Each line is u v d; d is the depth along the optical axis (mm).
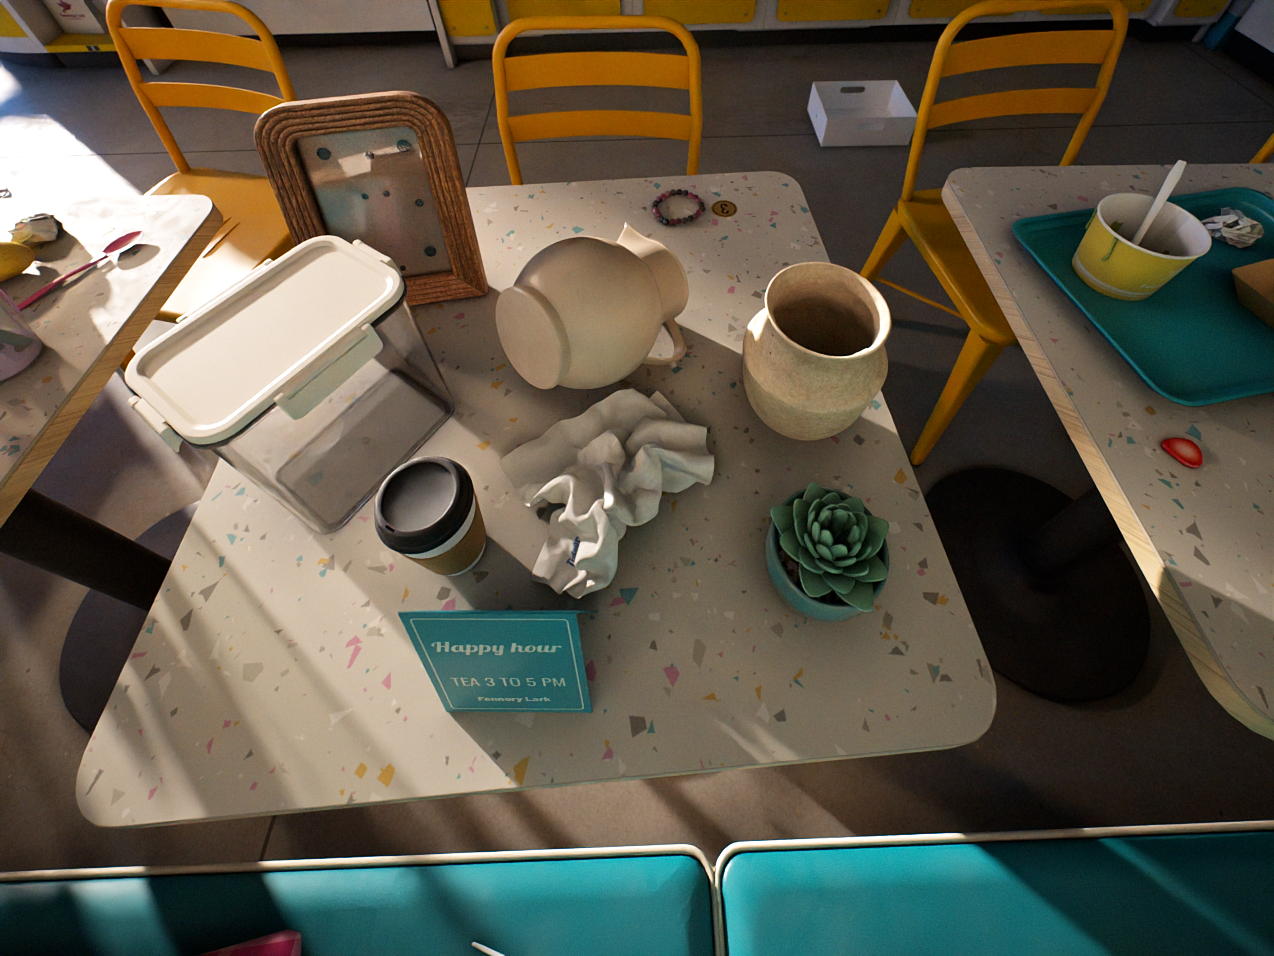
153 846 889
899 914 532
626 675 413
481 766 380
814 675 412
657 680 411
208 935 529
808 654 420
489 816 906
